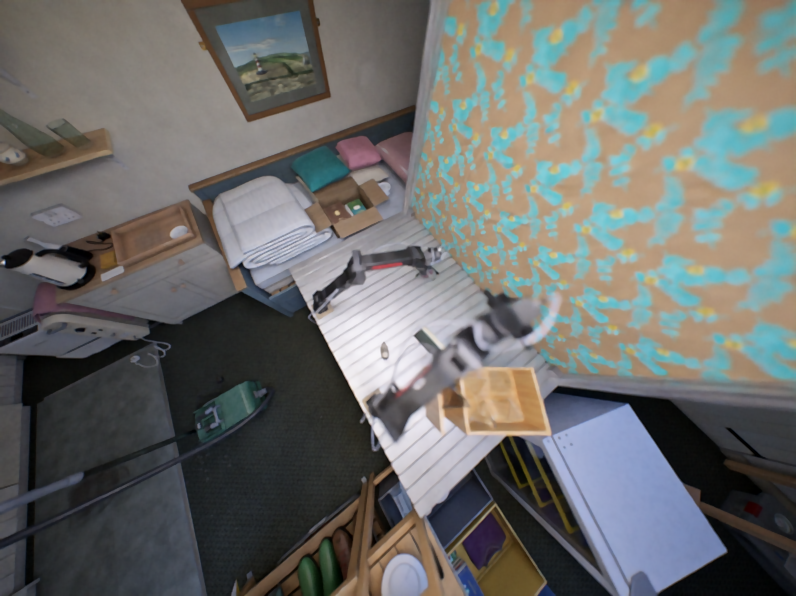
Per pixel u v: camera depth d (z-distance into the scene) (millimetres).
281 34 1068
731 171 326
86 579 1184
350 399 1582
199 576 1196
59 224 1153
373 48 1336
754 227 334
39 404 1528
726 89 298
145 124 1062
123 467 1389
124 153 1101
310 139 1562
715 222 362
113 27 822
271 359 1689
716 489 1404
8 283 1258
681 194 378
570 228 560
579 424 817
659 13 311
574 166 486
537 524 1316
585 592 1202
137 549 1236
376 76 1472
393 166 1672
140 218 1335
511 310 383
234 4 924
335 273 1066
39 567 1200
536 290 760
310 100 1352
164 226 1306
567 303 681
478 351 386
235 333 1768
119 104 971
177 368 1648
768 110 282
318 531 1189
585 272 585
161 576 1194
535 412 654
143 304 1414
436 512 1307
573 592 1201
